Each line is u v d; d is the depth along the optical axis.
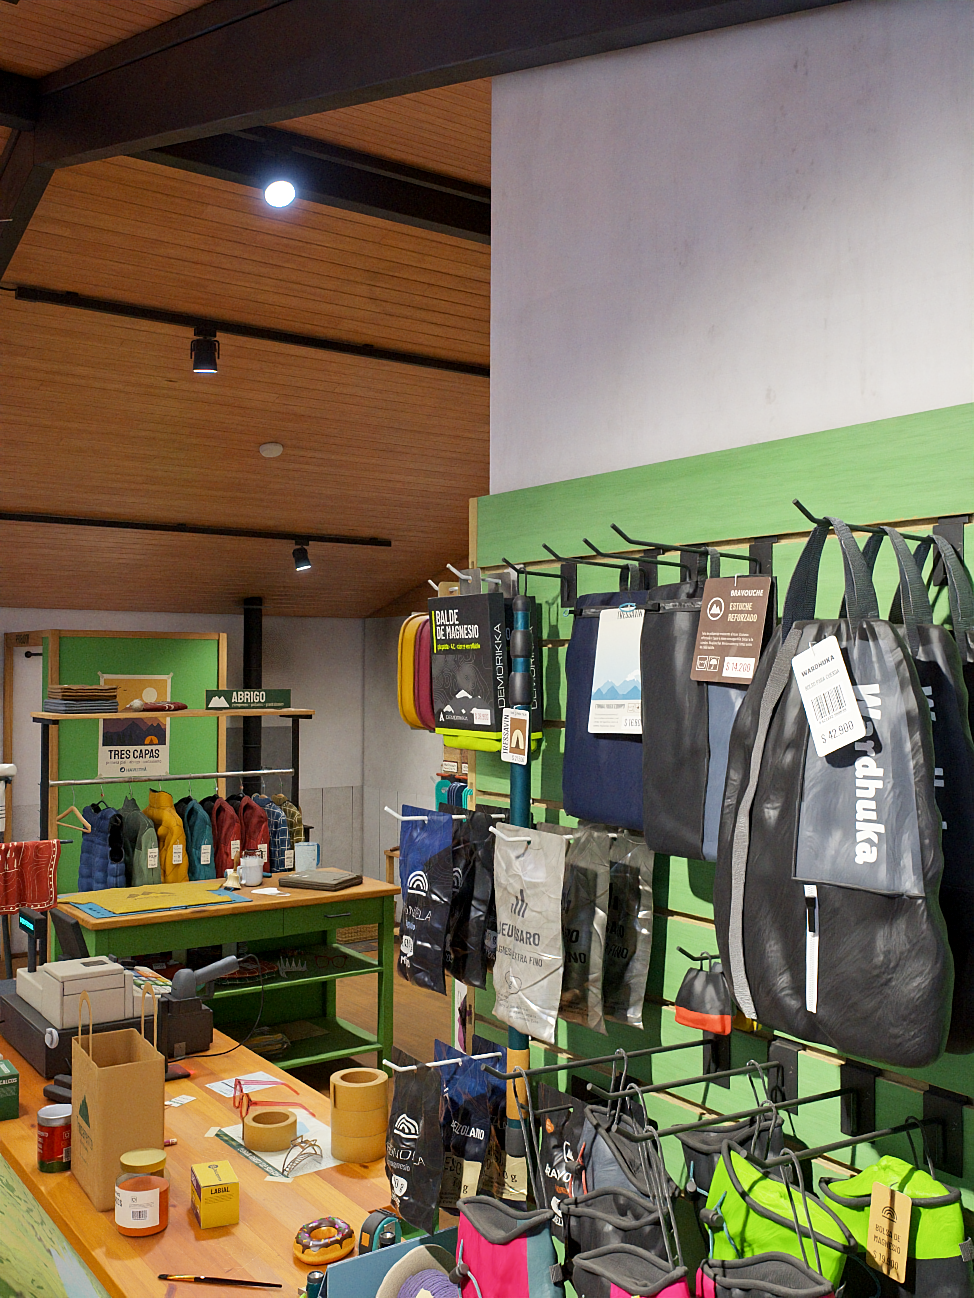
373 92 1.880
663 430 1.396
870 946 0.910
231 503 6.588
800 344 1.235
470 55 1.619
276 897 5.254
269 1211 2.136
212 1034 3.044
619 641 1.345
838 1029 0.931
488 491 6.979
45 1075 2.800
